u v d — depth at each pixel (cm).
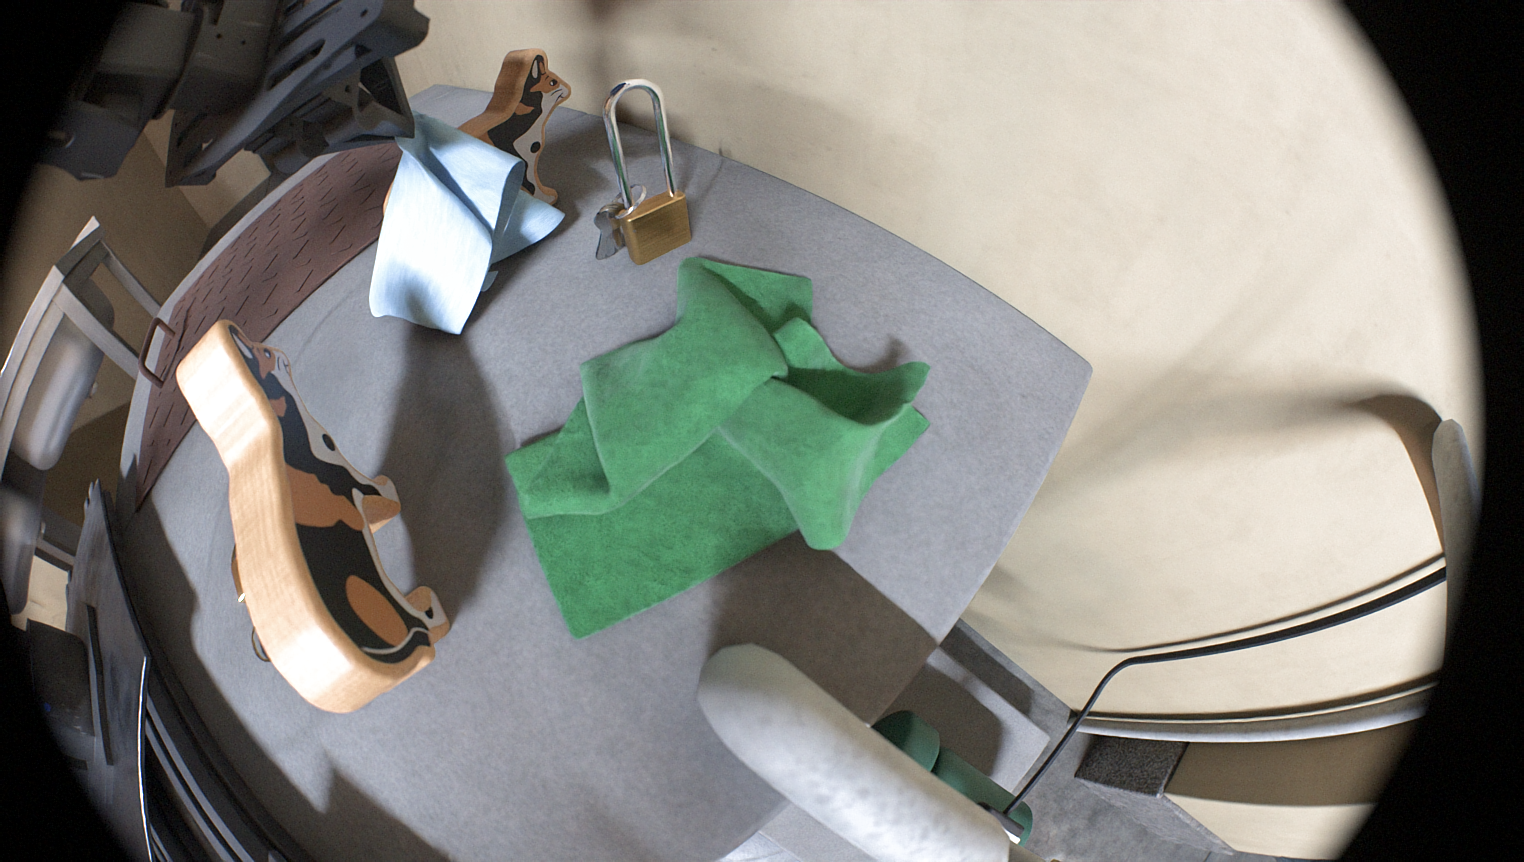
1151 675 33.0
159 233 123.3
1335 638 9.7
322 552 10.4
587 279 25.6
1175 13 6.2
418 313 22.7
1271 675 16.7
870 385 20.1
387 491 17.8
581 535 17.5
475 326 24.3
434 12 43.9
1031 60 13.4
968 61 15.8
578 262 26.4
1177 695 30.1
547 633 16.0
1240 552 18.2
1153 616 29.1
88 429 47.2
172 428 21.7
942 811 8.4
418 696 14.3
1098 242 17.7
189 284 38.7
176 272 144.8
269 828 7.8
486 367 22.7
